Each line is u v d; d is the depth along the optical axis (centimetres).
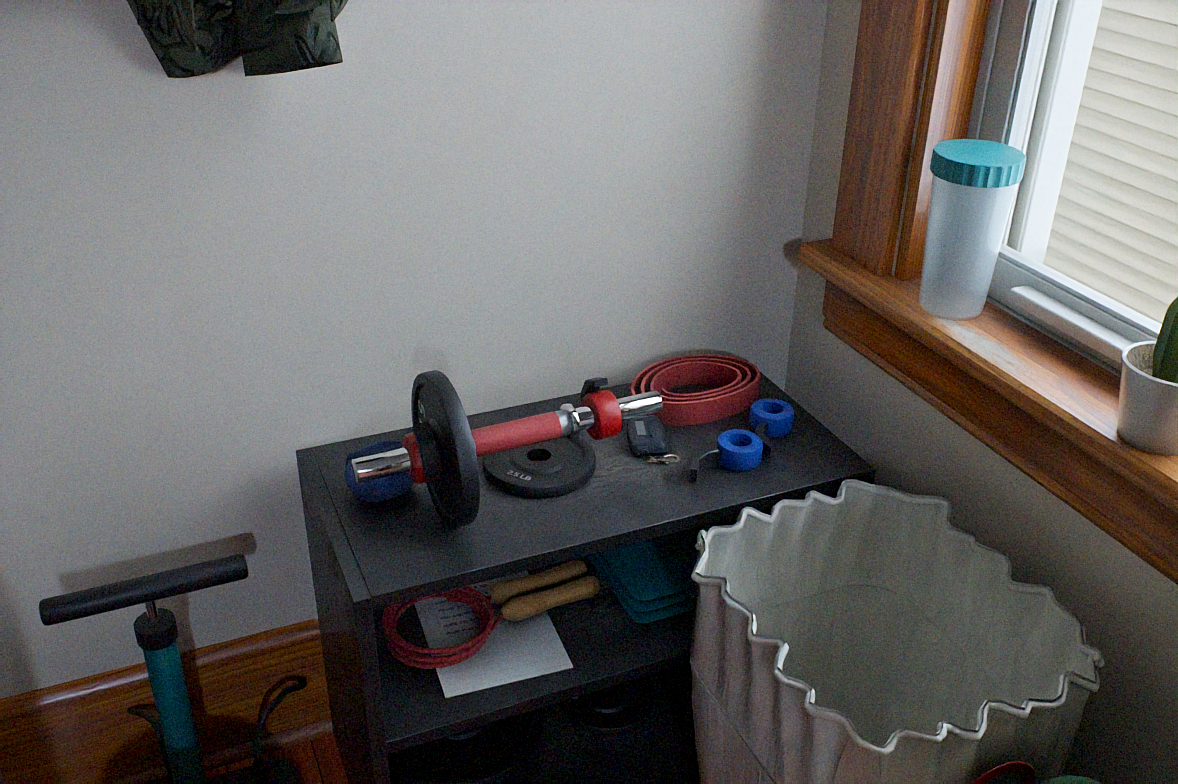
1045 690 116.3
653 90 135.3
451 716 124.7
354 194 126.3
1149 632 110.5
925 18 122.6
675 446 136.4
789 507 127.0
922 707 135.1
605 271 144.3
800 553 131.8
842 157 139.3
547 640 135.3
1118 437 105.1
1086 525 115.6
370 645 114.0
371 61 120.4
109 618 138.4
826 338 153.4
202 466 134.1
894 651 139.0
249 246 124.2
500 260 137.5
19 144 110.4
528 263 139.3
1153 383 99.0
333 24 110.8
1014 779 106.6
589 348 148.8
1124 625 113.4
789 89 142.9
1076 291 119.9
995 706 99.7
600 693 155.4
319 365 134.2
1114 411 109.3
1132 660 113.2
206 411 131.1
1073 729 107.1
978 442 128.6
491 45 124.8
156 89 113.1
